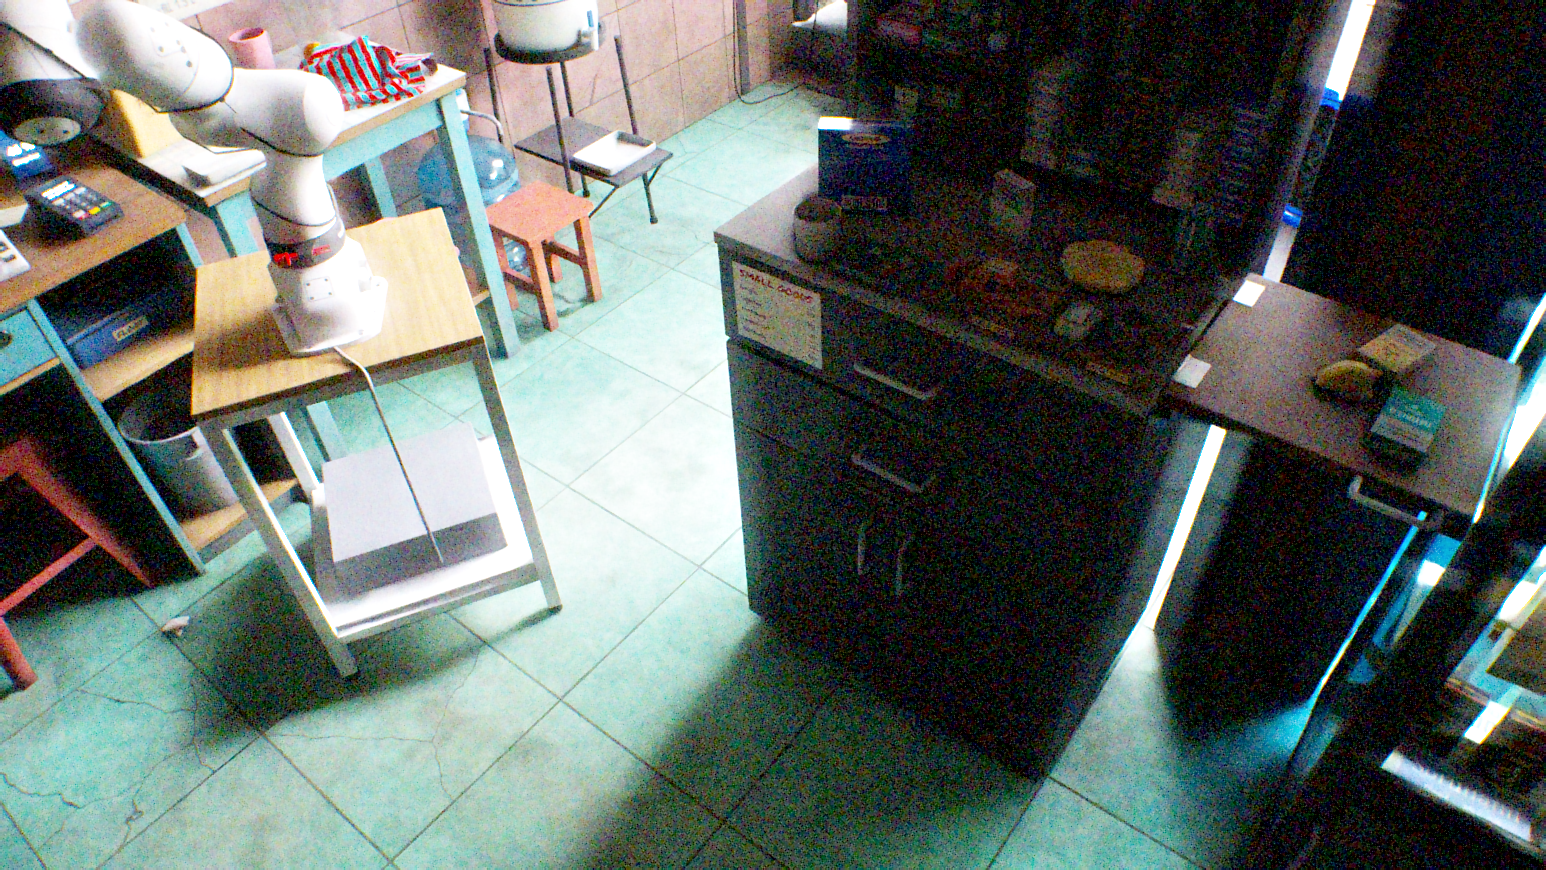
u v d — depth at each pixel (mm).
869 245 1316
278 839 1689
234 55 2229
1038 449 1223
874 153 1316
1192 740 1764
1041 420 1193
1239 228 1327
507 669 1932
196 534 2116
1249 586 1622
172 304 1947
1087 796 1697
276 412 1493
